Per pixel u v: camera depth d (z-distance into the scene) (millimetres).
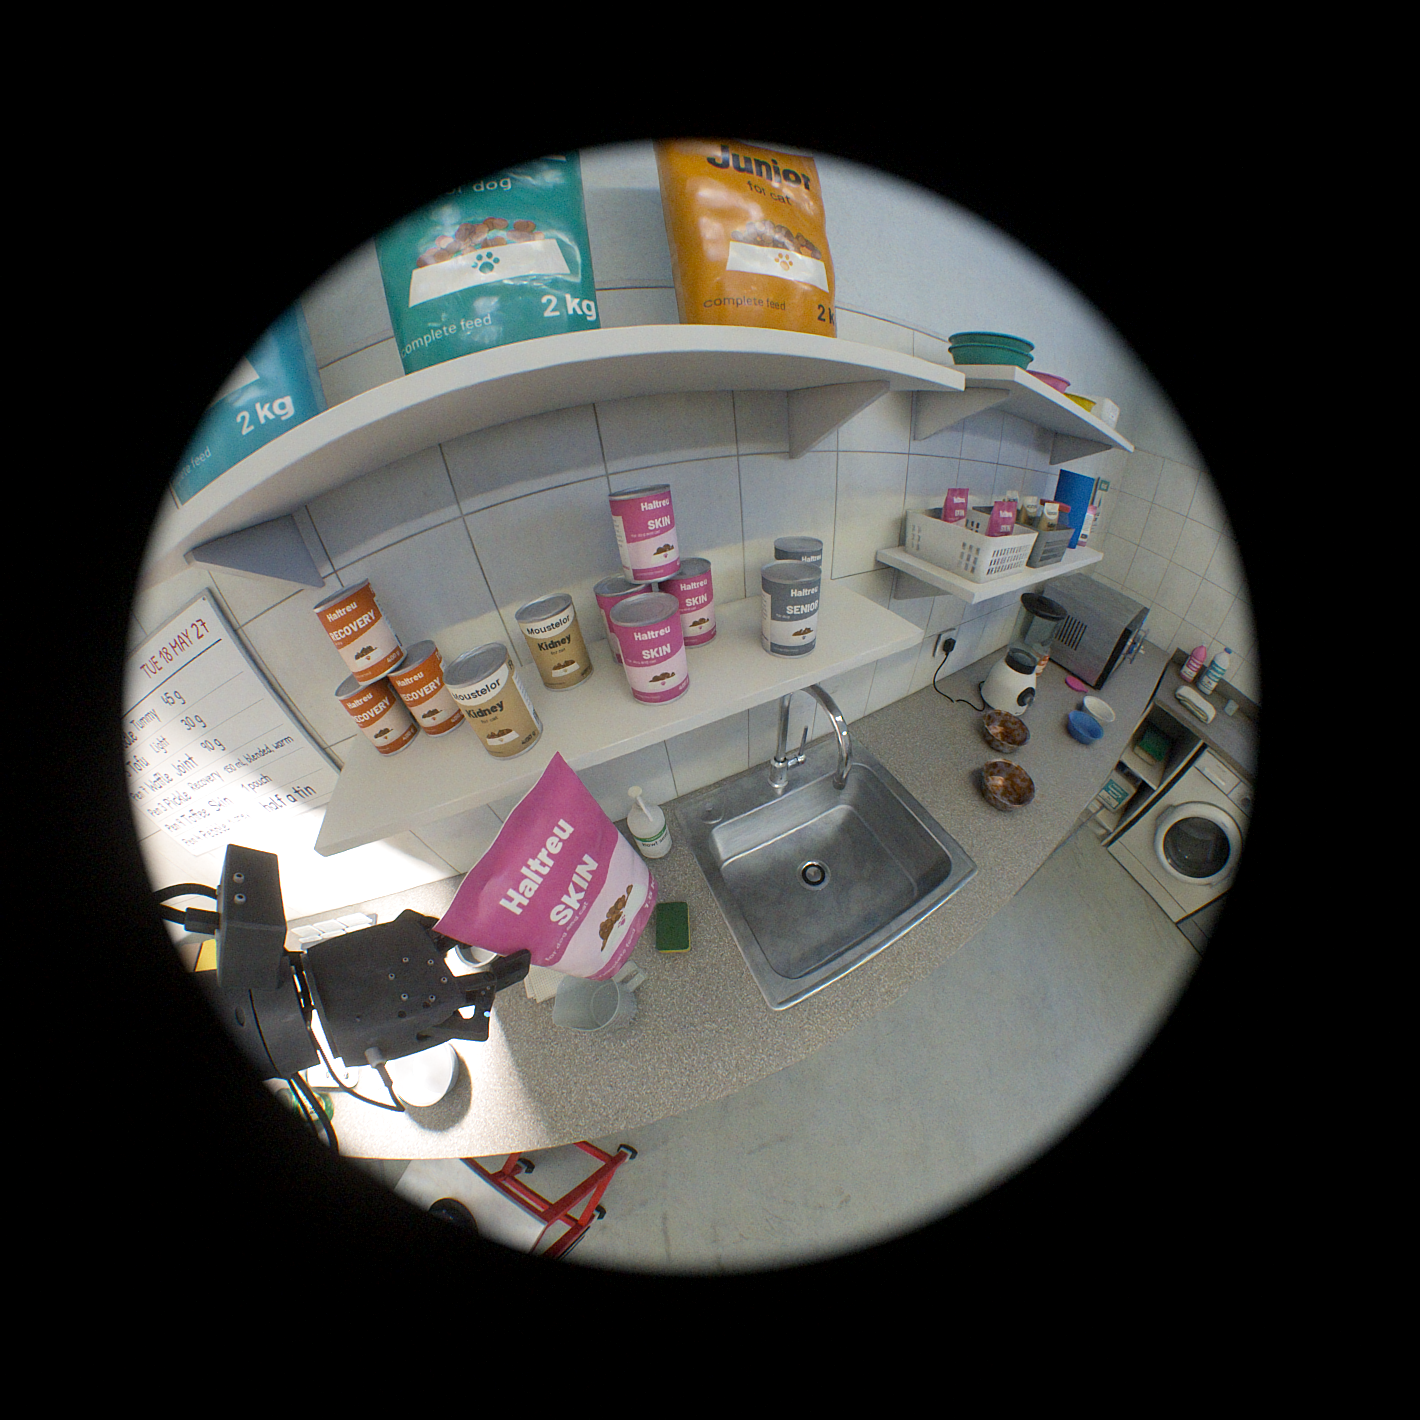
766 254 192
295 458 129
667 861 756
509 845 265
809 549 482
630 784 801
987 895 571
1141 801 1044
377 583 378
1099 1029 653
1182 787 791
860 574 700
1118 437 420
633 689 423
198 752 314
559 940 288
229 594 267
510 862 263
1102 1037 623
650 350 185
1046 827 640
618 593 421
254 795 408
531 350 160
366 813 334
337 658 400
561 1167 678
